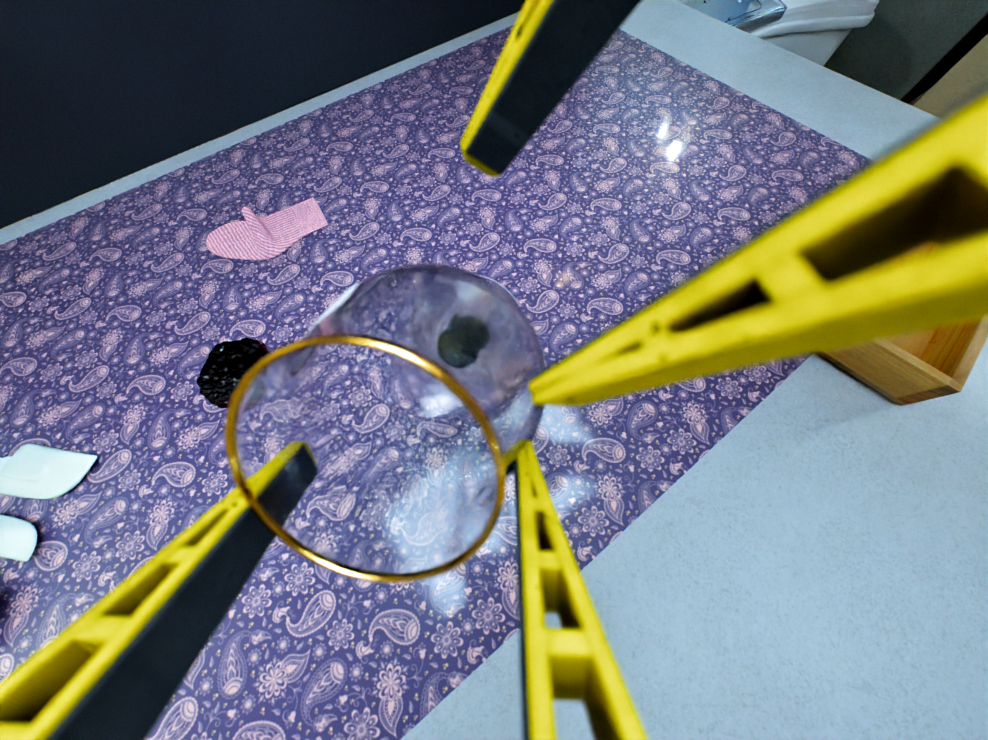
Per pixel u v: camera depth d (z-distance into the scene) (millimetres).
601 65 611
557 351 378
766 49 617
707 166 492
